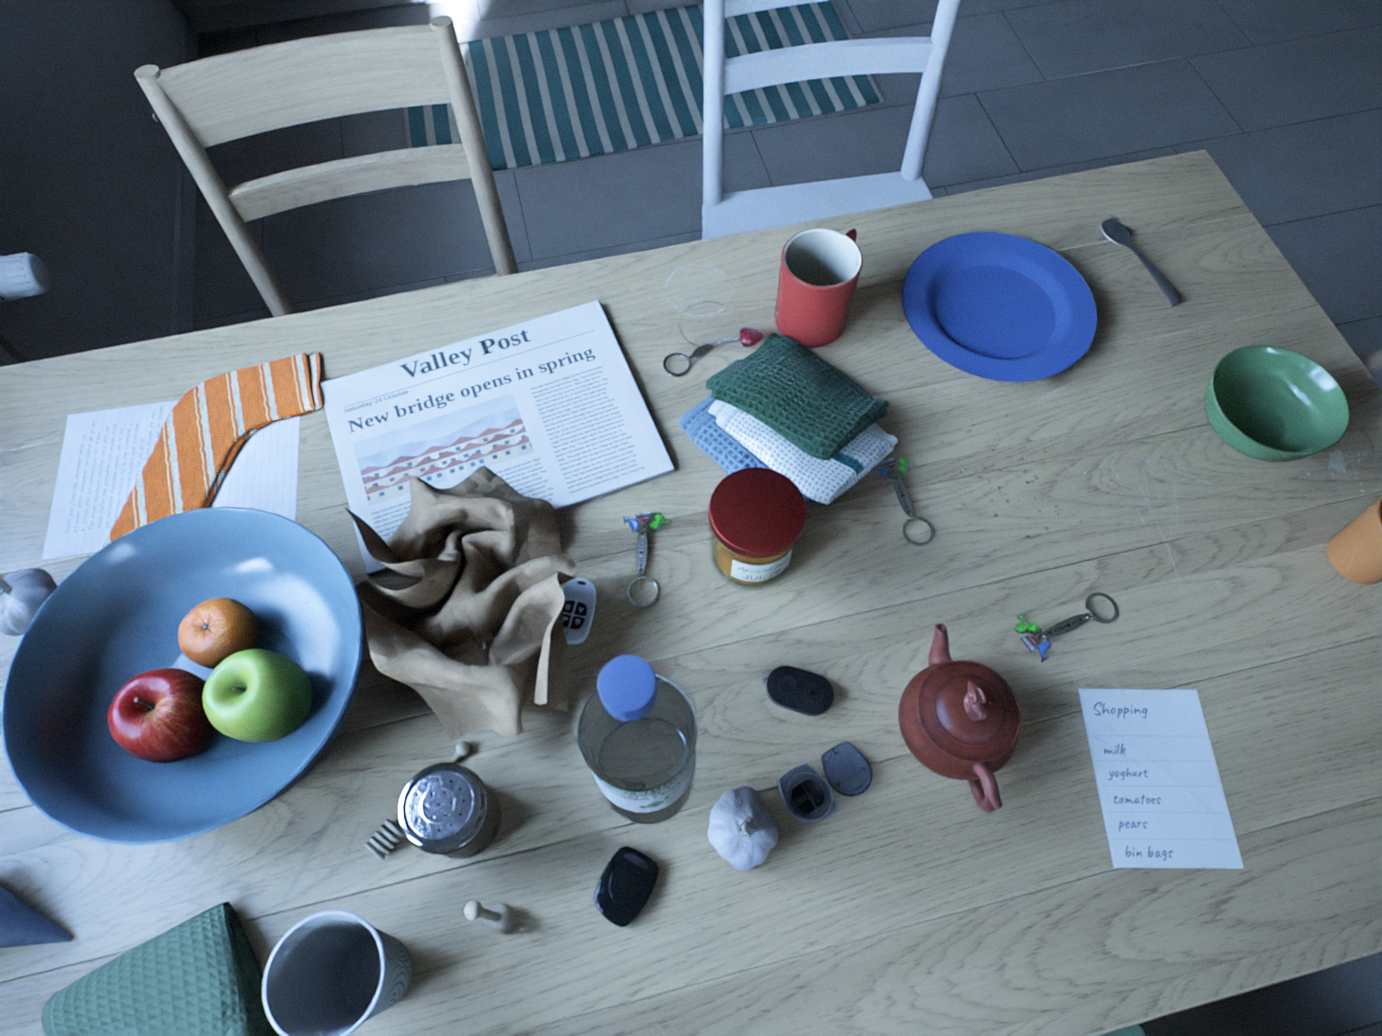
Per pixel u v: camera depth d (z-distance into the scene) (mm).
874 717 755
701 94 2219
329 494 856
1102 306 963
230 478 864
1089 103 2212
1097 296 969
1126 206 1032
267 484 861
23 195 1370
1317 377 867
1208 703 760
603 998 658
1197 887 693
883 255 997
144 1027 606
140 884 695
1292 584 811
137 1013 609
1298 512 846
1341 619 796
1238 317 955
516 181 2089
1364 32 2339
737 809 679
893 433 887
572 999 658
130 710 686
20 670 693
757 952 672
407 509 839
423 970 667
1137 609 800
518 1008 655
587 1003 657
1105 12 2379
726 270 987
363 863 702
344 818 718
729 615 798
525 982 663
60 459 874
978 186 2078
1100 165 2110
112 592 754
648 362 929
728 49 2301
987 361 907
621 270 987
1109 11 2381
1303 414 880
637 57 2287
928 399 906
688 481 862
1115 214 1026
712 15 1176
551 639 729
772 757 740
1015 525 840
